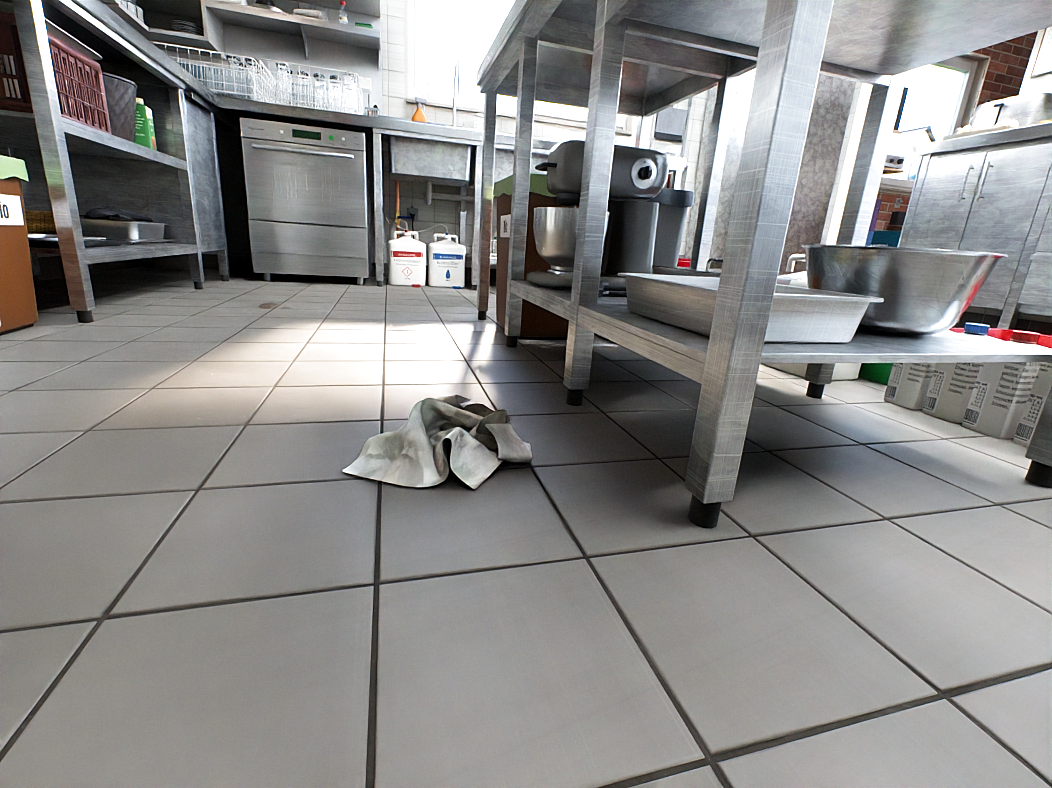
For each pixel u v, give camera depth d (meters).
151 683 0.324
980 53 4.298
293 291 2.353
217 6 2.554
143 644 0.353
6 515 0.491
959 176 2.206
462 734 0.305
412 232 3.045
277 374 1.019
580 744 0.304
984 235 2.116
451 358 1.256
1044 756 0.317
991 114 2.233
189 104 2.081
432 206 3.401
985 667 0.385
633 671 0.359
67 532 0.471
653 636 0.394
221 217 2.463
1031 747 0.323
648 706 0.332
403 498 0.573
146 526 0.489
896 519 0.604
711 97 3.652
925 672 0.377
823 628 0.415
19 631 0.357
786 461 0.759
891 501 0.649
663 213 1.544
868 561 0.514
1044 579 0.504
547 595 0.431
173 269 2.989
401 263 2.936
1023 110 2.123
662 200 1.515
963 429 0.970
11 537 0.459
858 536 0.560
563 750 0.300
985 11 0.671
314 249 2.668
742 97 3.334
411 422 0.636
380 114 3.156
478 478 0.619
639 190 1.193
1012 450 0.871
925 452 0.833
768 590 0.458
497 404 0.927
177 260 3.074
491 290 3.050
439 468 0.639
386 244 3.387
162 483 0.570
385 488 0.593
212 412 0.792
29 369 0.942
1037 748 0.322
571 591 0.438
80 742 0.285
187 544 0.466
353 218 2.678
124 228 1.765
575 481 0.644
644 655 0.377
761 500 0.628
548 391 1.031
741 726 0.323
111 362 1.023
